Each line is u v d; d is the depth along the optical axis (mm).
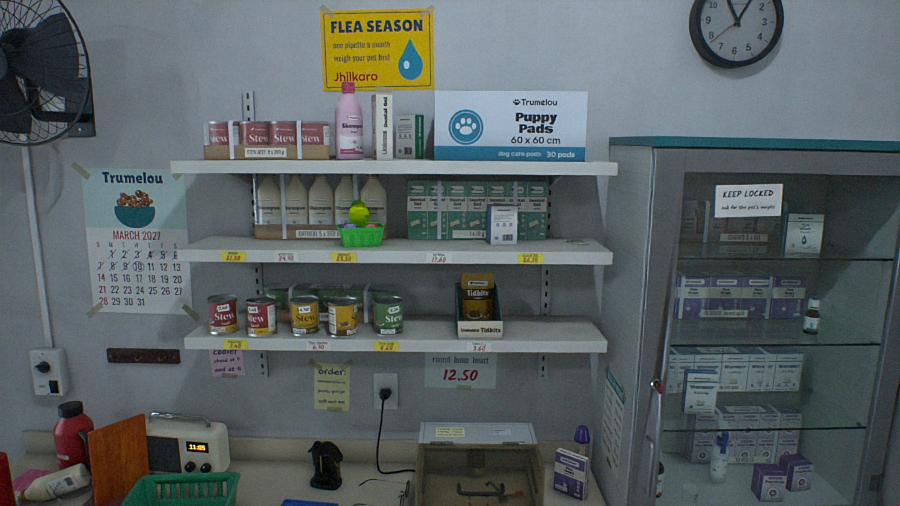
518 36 1512
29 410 1711
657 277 1262
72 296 1644
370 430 1719
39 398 1703
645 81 1532
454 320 1582
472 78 1532
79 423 1524
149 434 1569
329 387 1691
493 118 1354
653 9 1498
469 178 1581
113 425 1480
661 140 1205
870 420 1334
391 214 1599
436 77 1531
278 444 1695
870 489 1359
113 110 1546
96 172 1574
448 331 1490
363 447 1696
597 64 1524
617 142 1469
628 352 1380
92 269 1625
